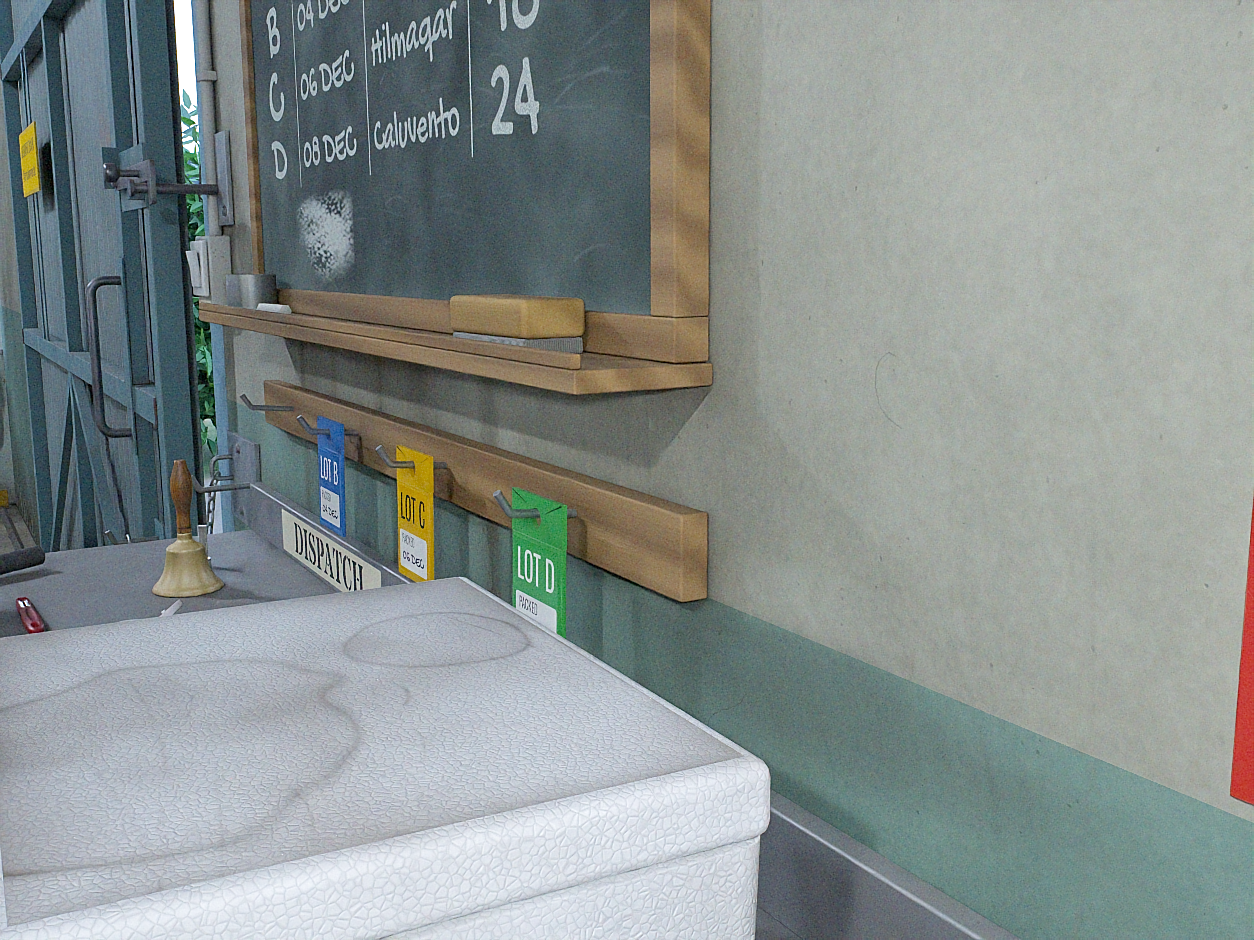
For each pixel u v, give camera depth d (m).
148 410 2.142
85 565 1.635
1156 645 0.538
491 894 0.463
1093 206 0.546
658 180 0.795
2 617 1.400
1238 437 0.496
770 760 0.796
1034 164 0.572
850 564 0.710
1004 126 0.585
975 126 0.601
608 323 0.867
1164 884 0.545
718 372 0.808
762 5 0.735
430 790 0.493
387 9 1.203
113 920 0.401
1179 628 0.527
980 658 0.629
